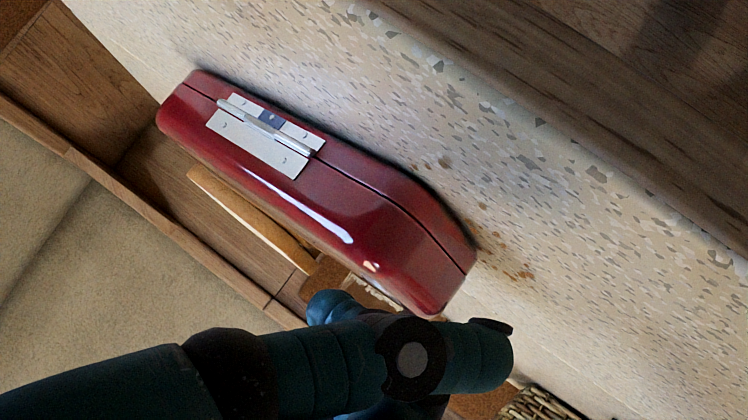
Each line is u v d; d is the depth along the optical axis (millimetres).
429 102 161
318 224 235
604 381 351
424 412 152
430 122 173
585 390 435
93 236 1513
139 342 1450
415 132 189
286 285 1385
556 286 238
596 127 134
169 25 280
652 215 132
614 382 333
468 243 254
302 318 1367
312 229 239
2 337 1473
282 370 122
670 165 131
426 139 188
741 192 129
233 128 275
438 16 142
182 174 1456
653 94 135
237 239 1414
